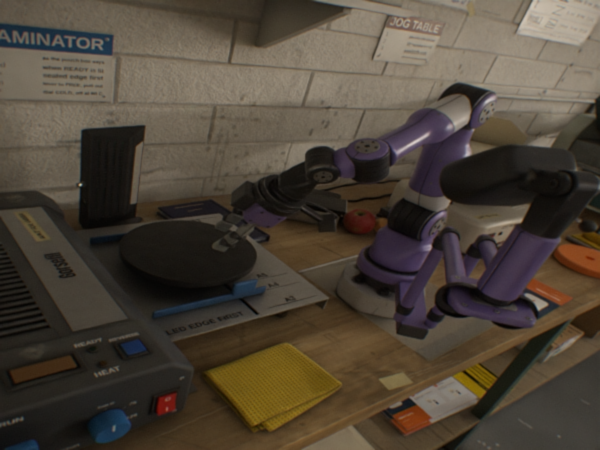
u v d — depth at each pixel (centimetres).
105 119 98.4
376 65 129.2
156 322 66.4
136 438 56.2
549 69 176.5
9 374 46.3
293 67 115.2
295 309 84.2
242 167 126.5
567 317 102.5
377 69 130.4
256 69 110.0
